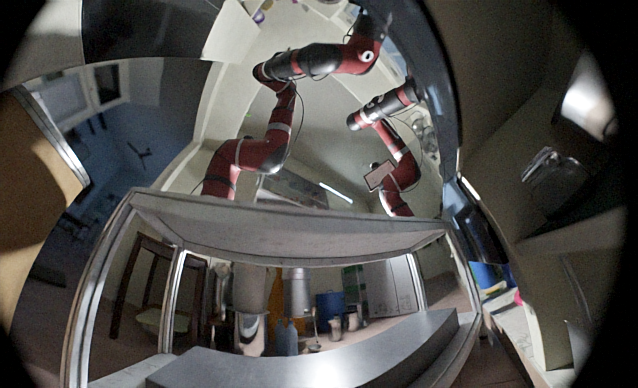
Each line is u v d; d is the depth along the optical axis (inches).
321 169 121.11
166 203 7.24
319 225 9.80
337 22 17.05
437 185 74.59
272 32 21.06
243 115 49.38
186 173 44.93
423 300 16.89
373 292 46.93
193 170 48.14
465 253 12.78
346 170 122.32
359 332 28.53
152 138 65.46
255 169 19.19
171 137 72.77
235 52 21.25
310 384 4.12
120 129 40.12
